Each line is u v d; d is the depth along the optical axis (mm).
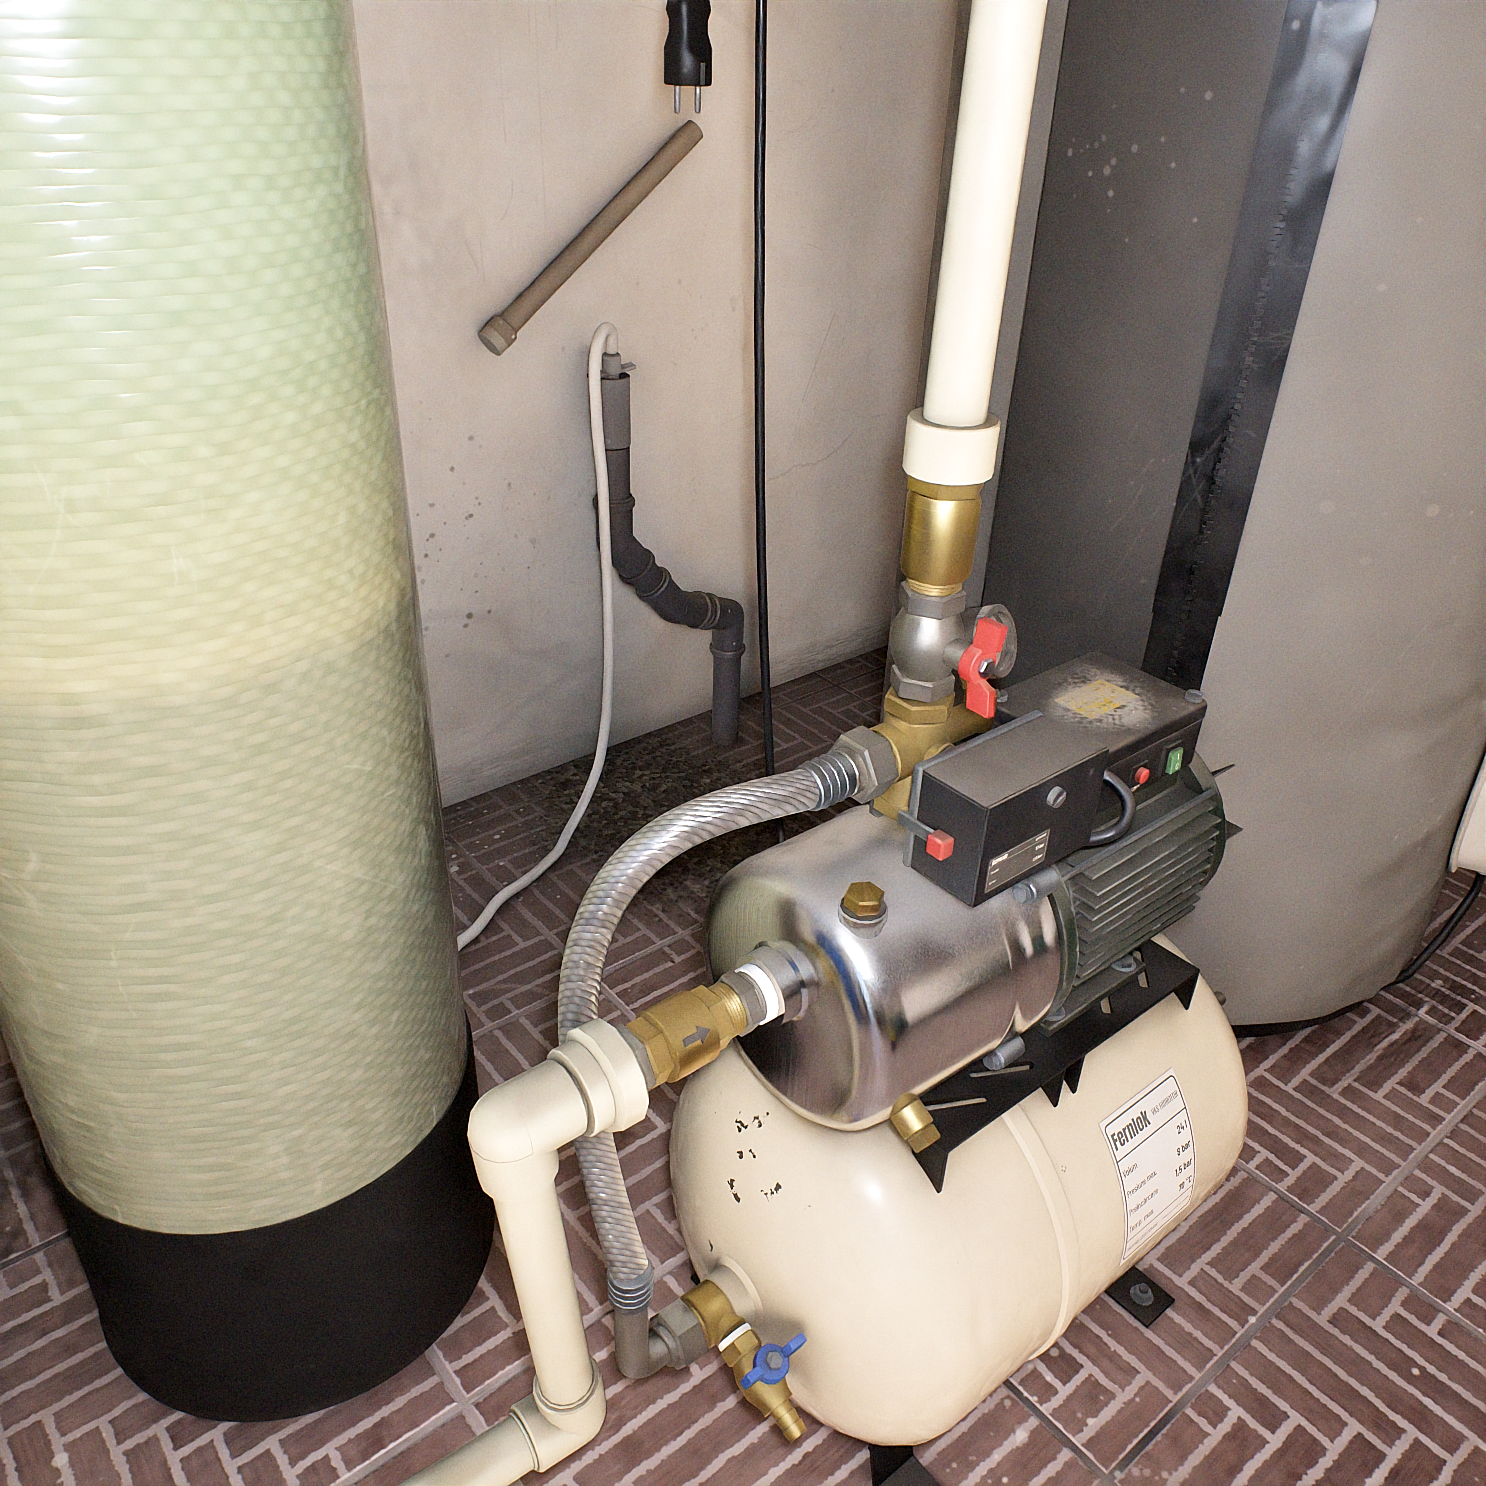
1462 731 1156
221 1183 809
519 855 1559
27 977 727
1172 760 788
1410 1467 932
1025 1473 919
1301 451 989
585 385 1510
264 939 729
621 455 1441
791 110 1532
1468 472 995
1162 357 998
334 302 622
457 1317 1013
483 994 1341
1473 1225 1123
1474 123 861
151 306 549
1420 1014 1361
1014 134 547
